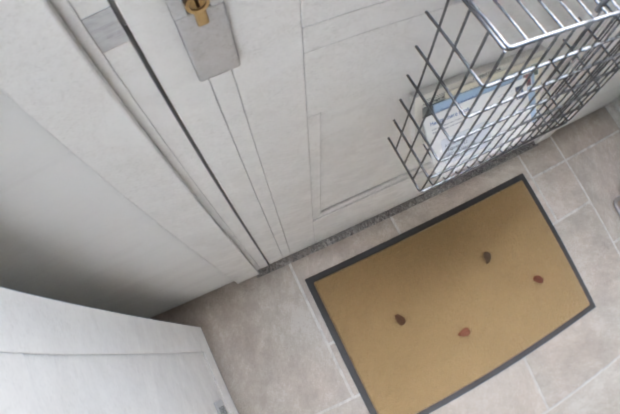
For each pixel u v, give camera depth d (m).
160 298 1.025
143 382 0.601
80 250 0.582
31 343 0.367
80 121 0.337
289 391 1.111
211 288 1.166
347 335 1.149
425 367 1.119
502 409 1.084
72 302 0.762
